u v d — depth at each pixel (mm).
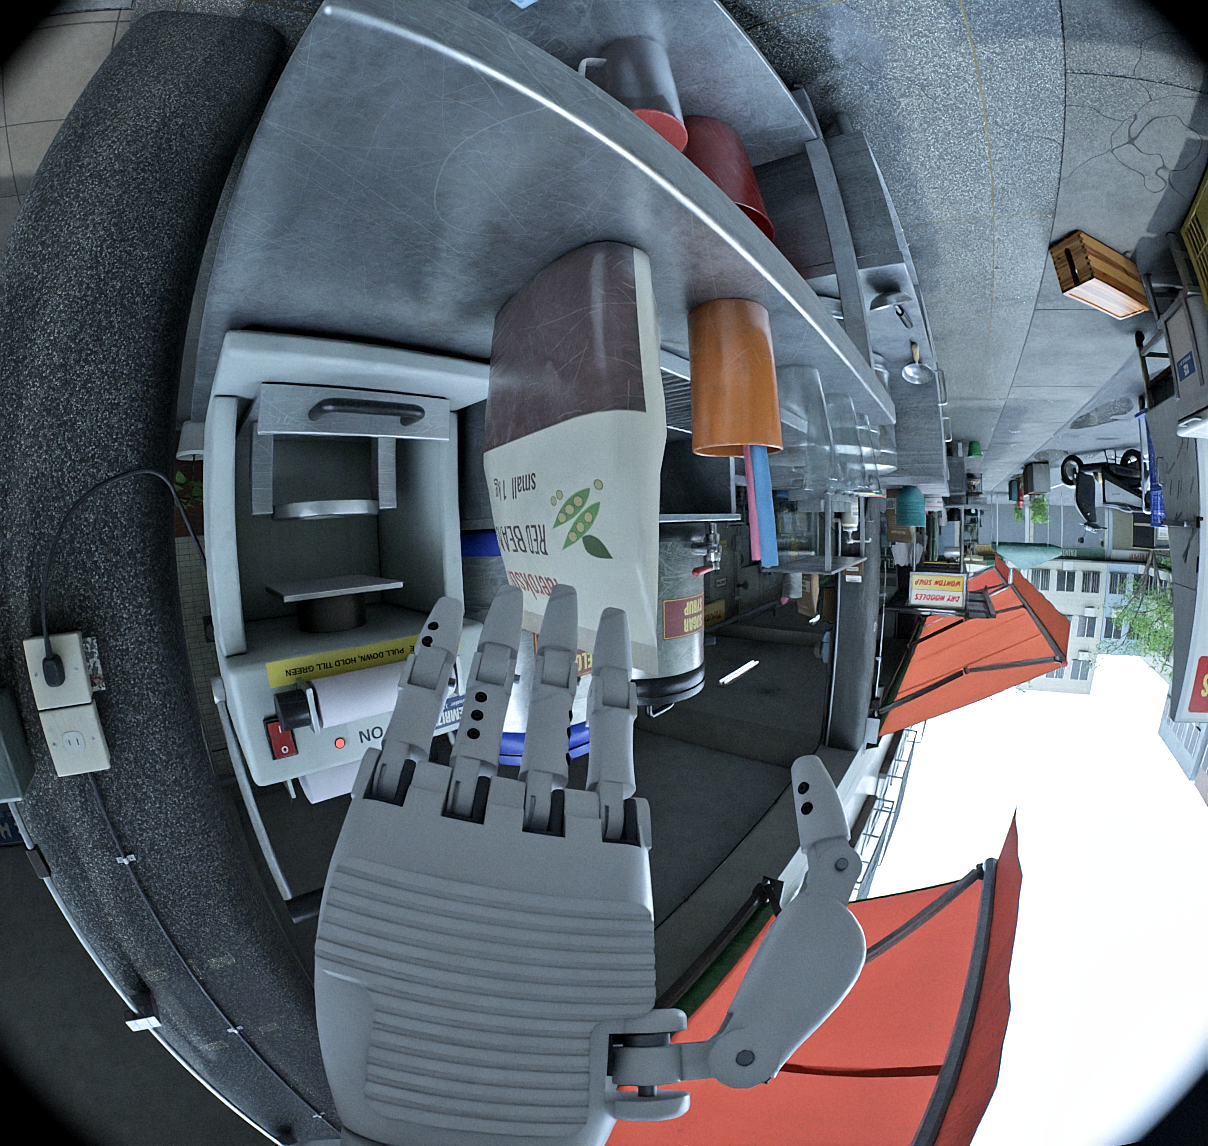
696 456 950
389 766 111
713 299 309
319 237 185
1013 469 6987
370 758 110
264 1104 334
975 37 309
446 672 140
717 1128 707
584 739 640
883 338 1073
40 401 266
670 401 556
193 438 2688
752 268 258
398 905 76
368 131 119
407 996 62
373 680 372
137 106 217
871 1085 644
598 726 143
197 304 1248
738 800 3735
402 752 116
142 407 389
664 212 202
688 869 2893
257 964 448
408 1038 54
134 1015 224
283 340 273
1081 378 1956
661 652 815
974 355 2085
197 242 413
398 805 101
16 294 193
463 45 90
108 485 361
